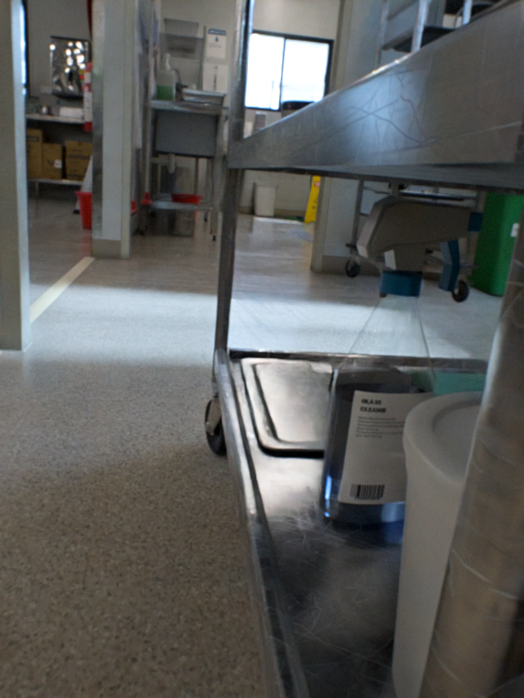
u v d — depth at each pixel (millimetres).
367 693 348
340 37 2842
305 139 320
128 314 1935
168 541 779
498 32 125
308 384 854
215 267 3048
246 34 832
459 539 127
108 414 1154
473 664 126
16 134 1326
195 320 1936
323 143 278
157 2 5985
